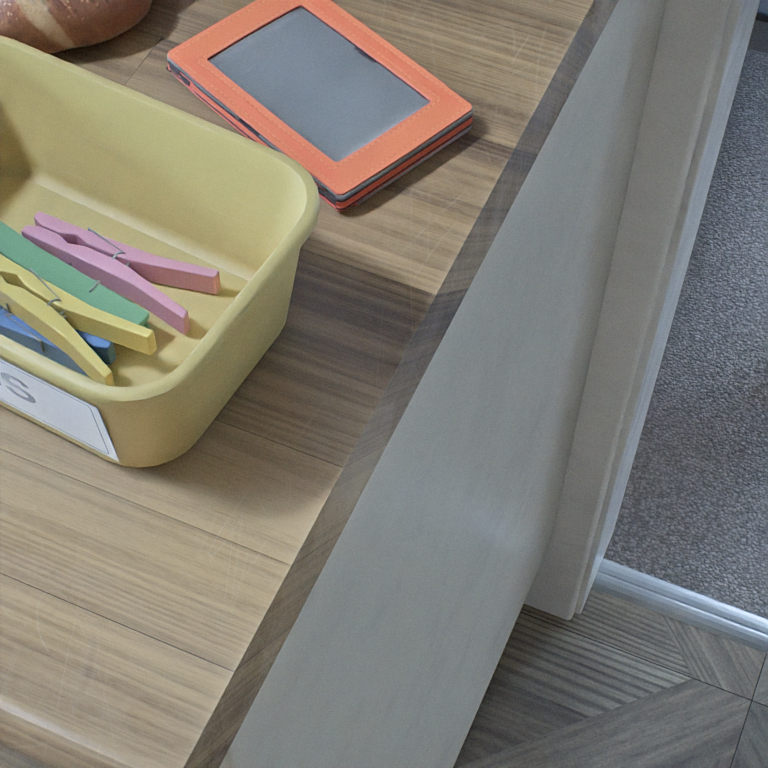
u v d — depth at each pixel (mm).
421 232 573
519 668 1452
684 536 1541
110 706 458
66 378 456
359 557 587
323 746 653
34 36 610
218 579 485
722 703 1433
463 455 741
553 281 829
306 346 540
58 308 519
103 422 478
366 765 790
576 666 1454
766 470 1590
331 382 531
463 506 799
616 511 1459
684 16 881
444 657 941
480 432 767
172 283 548
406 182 588
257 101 596
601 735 1412
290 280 518
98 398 454
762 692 1441
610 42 736
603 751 1403
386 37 637
